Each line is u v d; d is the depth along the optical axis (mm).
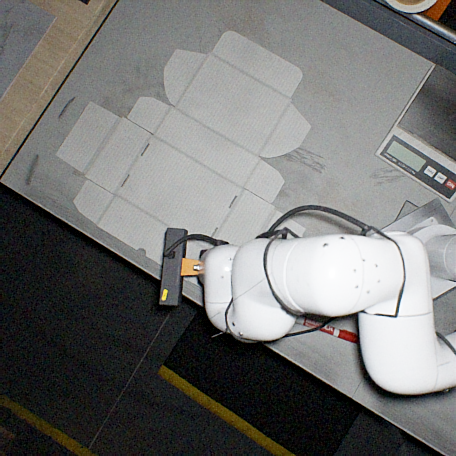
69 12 764
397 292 316
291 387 1546
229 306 428
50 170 732
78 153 732
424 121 682
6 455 1433
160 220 718
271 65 748
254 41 756
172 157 730
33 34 757
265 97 741
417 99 686
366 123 738
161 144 733
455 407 685
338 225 719
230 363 1557
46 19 760
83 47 782
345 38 756
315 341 698
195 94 742
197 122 737
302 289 299
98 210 720
